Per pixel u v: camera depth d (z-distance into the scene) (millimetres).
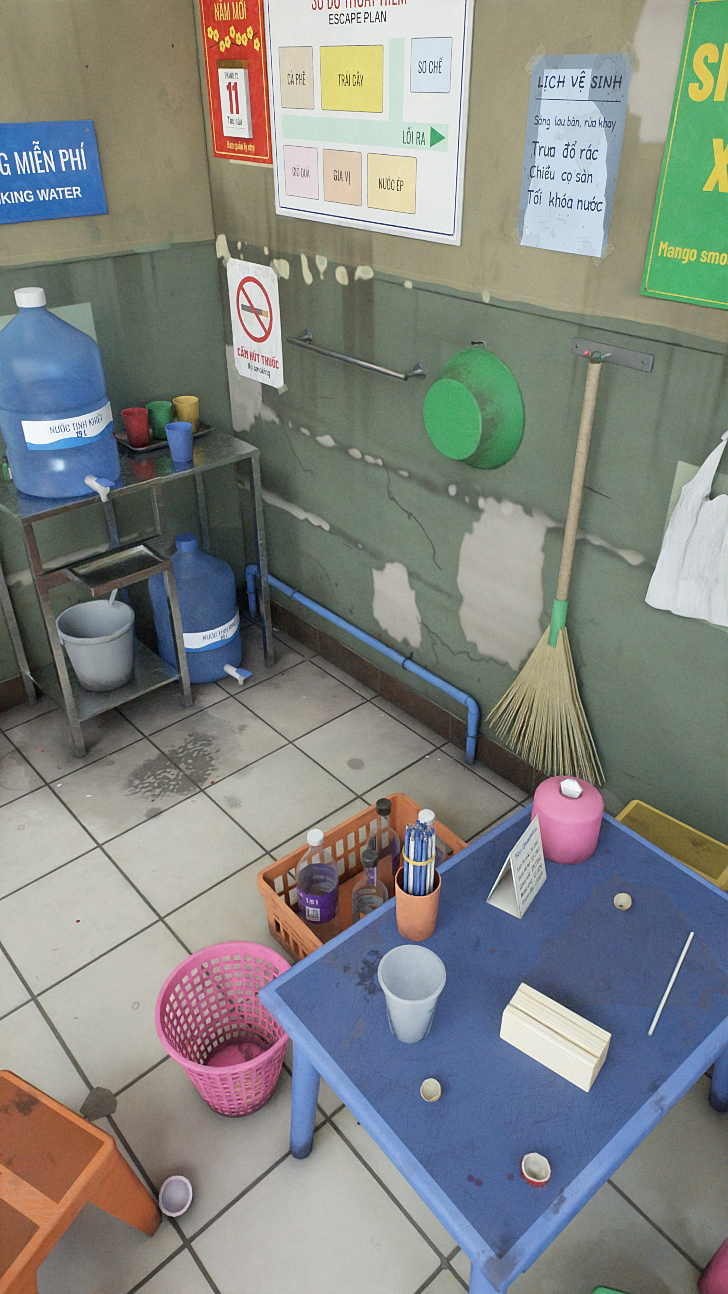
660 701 1883
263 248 2334
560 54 1532
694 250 1474
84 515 2564
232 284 2495
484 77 1658
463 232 1823
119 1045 1750
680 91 1402
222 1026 1720
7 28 1963
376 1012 1303
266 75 2089
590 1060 1176
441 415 1937
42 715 2638
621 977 1350
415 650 2484
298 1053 1387
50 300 2252
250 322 2496
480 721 2379
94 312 2338
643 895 1481
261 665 2844
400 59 1778
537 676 2051
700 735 1837
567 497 1868
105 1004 1825
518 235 1724
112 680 2531
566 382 1763
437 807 2294
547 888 1494
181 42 2212
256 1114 1633
